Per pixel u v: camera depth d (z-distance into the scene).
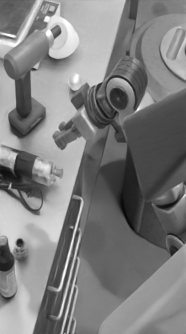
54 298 1.302
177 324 0.433
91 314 1.957
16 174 1.140
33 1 1.496
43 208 1.114
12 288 0.951
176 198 0.881
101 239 2.181
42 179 1.113
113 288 2.036
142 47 1.804
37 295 0.981
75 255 1.331
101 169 2.434
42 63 1.436
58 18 1.390
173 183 0.351
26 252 1.029
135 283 2.059
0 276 0.920
